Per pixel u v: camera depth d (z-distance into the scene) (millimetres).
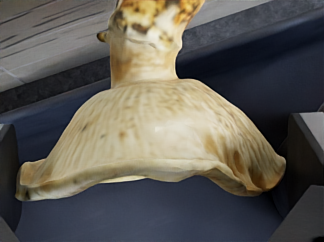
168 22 165
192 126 152
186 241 379
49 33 957
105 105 161
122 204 384
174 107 155
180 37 169
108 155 147
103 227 385
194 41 1157
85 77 1173
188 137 149
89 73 1173
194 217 380
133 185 384
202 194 380
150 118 152
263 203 376
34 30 919
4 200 159
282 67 380
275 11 1145
